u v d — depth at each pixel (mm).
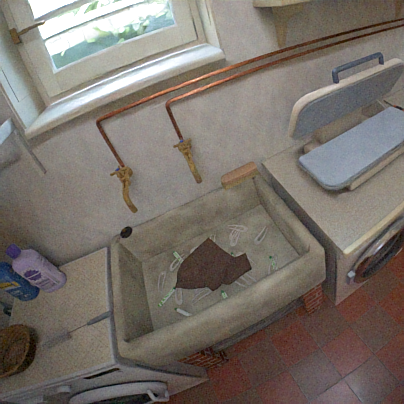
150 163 876
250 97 1003
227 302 621
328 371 892
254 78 978
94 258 796
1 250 589
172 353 570
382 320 1079
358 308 1176
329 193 931
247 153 1110
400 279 1270
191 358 752
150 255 974
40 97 708
